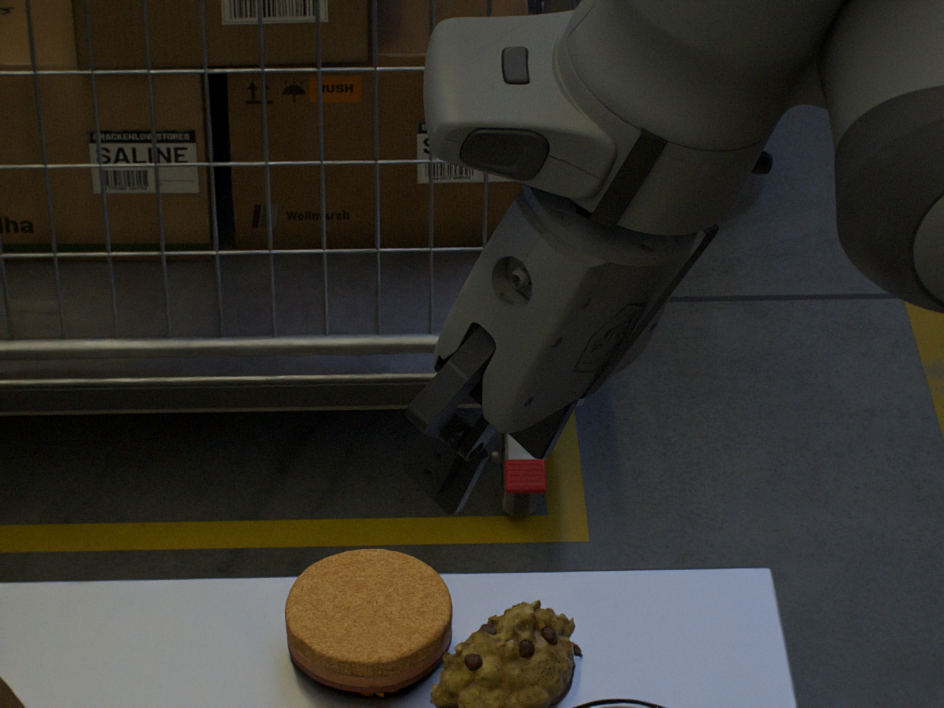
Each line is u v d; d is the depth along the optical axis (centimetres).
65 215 257.4
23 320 253.7
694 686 123.0
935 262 87.0
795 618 251.5
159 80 247.8
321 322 254.1
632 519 262.4
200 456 269.1
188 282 258.9
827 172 311.8
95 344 244.6
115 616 126.2
